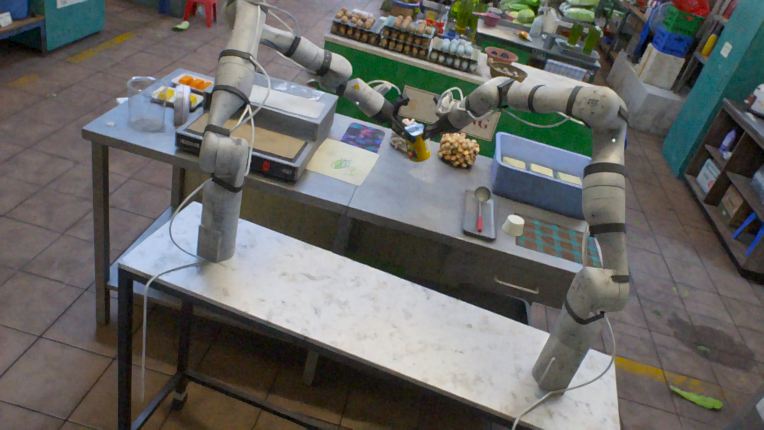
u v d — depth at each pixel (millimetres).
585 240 1331
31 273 2543
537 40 5098
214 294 1417
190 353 2384
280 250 1620
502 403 1344
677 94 6290
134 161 3461
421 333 1476
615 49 8640
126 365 1609
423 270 2826
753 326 3561
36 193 2998
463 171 2336
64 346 2269
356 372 2509
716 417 2808
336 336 1397
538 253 1950
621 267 1291
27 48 4374
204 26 5738
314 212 2760
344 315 1464
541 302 2008
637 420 2667
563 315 1345
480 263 1968
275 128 2101
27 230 2759
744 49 4758
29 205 2910
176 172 2721
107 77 4302
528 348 1524
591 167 1347
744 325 3546
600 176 1323
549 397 1395
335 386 2419
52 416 2023
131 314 1535
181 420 2123
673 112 6119
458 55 3620
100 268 2247
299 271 1565
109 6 5574
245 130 2016
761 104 4536
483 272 1984
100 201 2090
